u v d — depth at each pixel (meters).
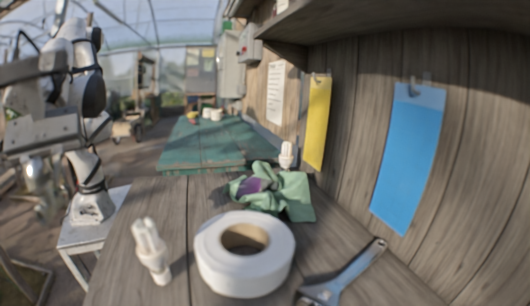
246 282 0.233
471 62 0.156
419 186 0.255
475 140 0.174
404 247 0.300
